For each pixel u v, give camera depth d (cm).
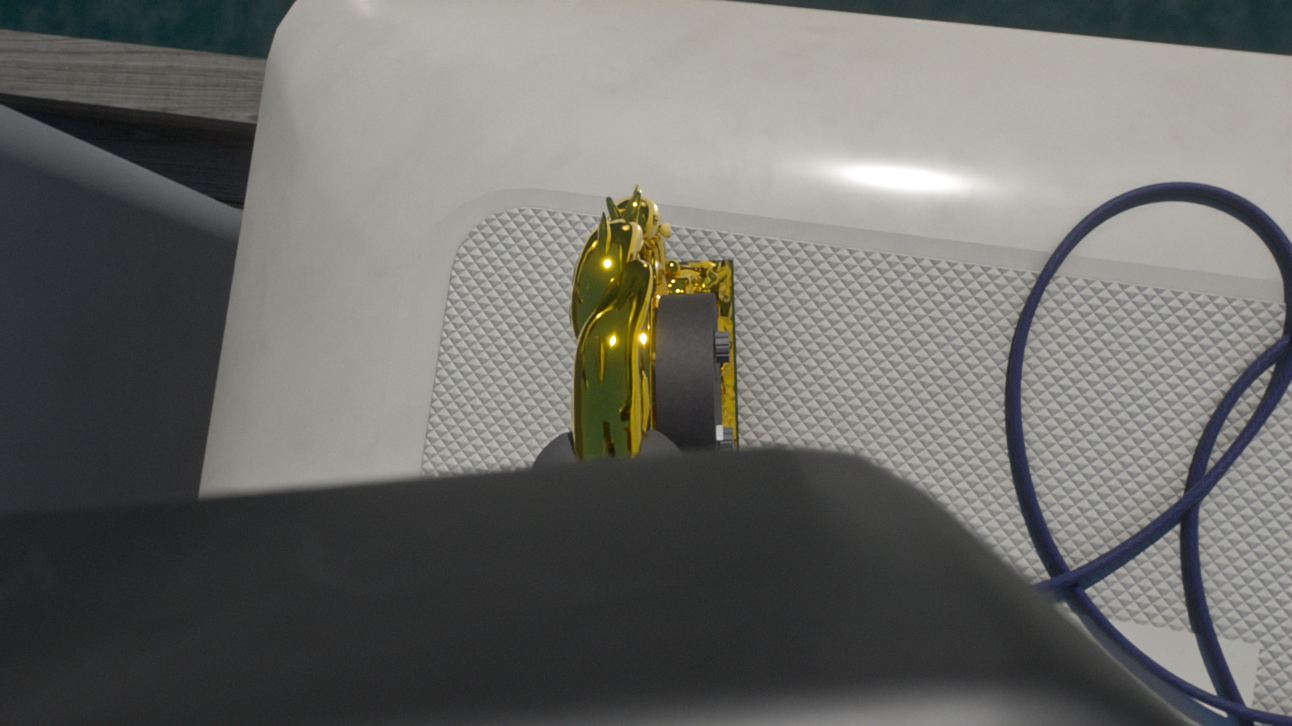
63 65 100.2
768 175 36.5
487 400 37.1
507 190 37.4
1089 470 34.4
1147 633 33.9
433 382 37.5
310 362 38.7
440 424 37.3
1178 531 34.0
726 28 40.7
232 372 43.1
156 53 99.1
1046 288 34.8
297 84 42.0
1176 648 33.8
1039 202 35.3
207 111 98.2
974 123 36.2
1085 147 35.6
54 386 54.0
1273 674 33.4
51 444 54.4
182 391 67.1
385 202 38.3
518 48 39.5
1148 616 34.0
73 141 54.5
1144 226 34.8
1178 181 34.7
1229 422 33.9
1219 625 33.7
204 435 71.0
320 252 38.9
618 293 21.4
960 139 36.1
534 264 37.0
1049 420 34.6
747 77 38.1
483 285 37.3
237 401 42.2
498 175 37.6
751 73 38.3
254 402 40.8
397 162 38.4
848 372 35.5
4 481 51.2
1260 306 33.9
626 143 37.3
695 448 24.3
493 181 37.5
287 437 38.8
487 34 40.2
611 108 37.6
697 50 39.5
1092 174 35.4
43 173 50.7
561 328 36.8
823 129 36.7
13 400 50.9
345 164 38.9
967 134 36.1
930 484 35.0
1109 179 35.3
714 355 25.4
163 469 66.2
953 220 35.5
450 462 37.2
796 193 36.3
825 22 41.1
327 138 39.3
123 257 58.4
